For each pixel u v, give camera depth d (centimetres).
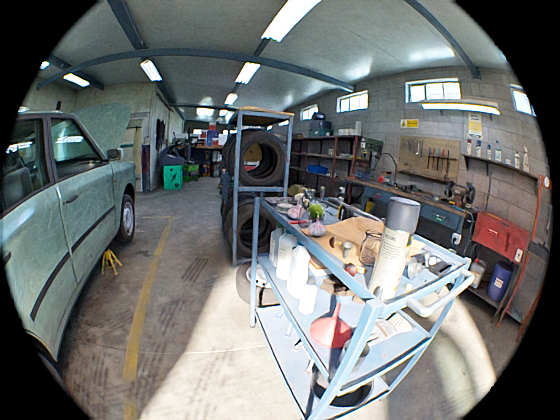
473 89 140.3
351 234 72.2
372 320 34.1
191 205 428.1
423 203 191.8
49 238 62.1
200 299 158.2
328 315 78.3
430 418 43.5
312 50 268.1
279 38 224.5
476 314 122.0
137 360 86.9
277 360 96.7
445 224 165.1
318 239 67.5
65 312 66.4
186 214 367.6
